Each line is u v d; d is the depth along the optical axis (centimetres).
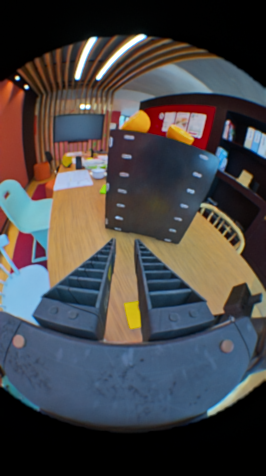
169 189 34.9
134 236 50.2
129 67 62.9
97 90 173.8
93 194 71.5
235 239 120.8
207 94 65.2
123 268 39.0
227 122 74.1
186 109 112.9
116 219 47.0
